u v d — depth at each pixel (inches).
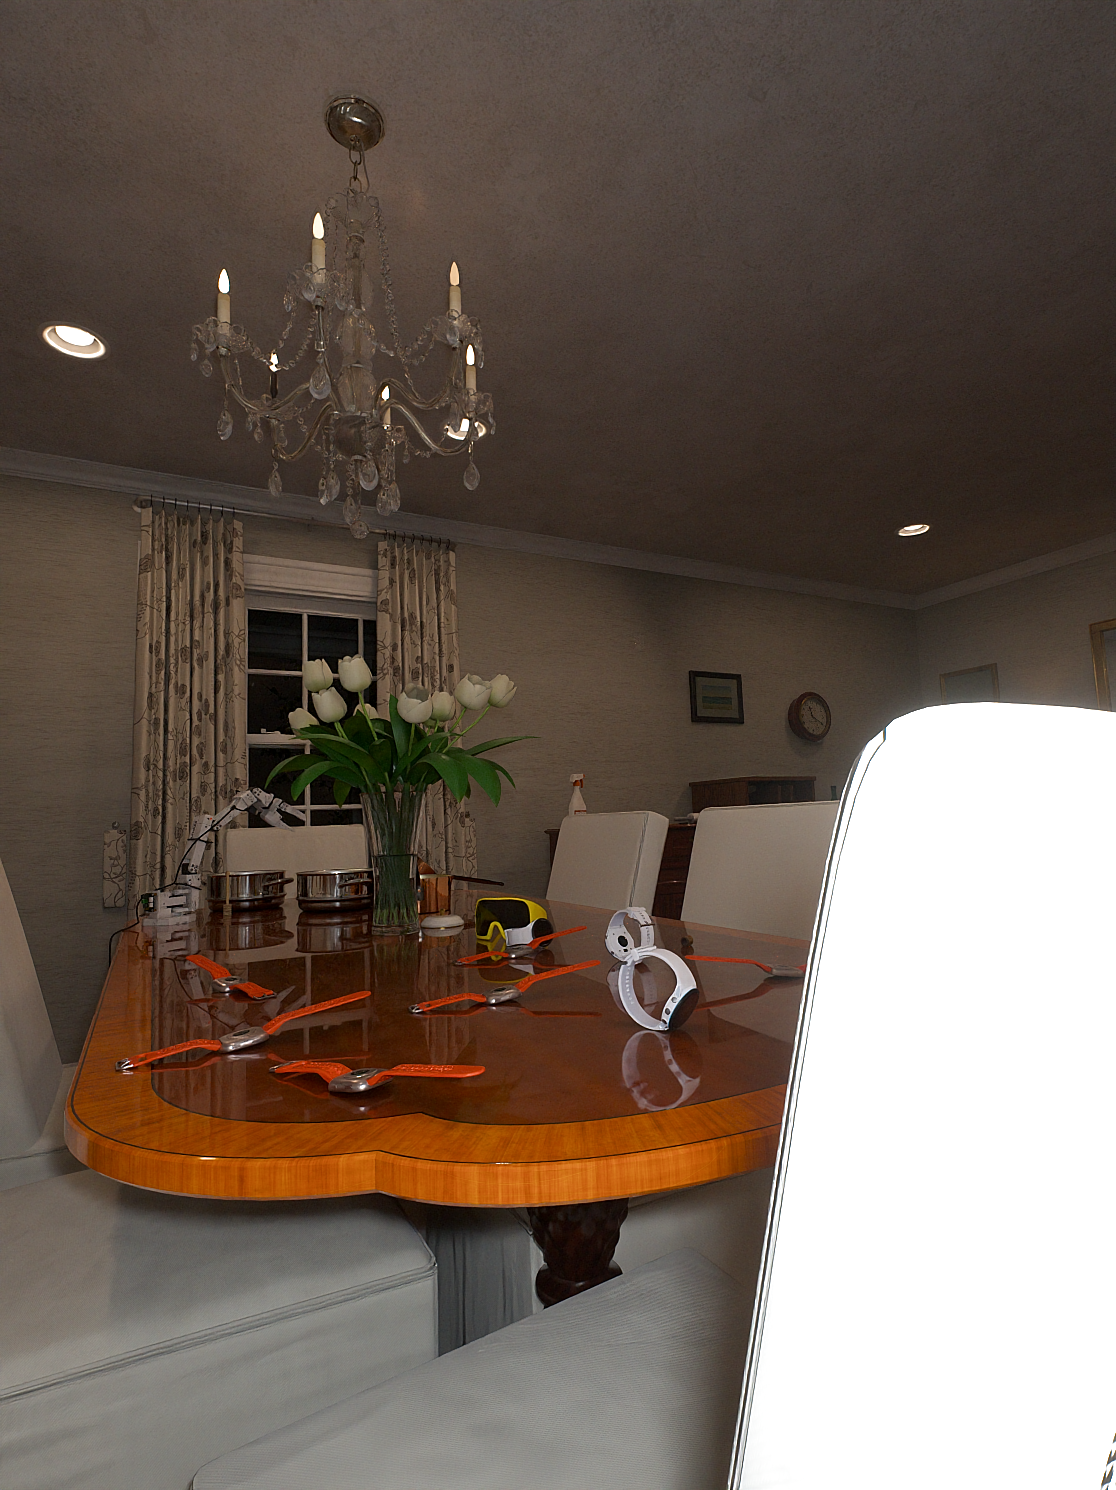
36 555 116.87
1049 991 4.18
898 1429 4.85
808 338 95.29
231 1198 18.83
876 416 114.79
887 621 209.38
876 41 58.79
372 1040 29.10
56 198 70.29
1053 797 4.29
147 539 119.94
